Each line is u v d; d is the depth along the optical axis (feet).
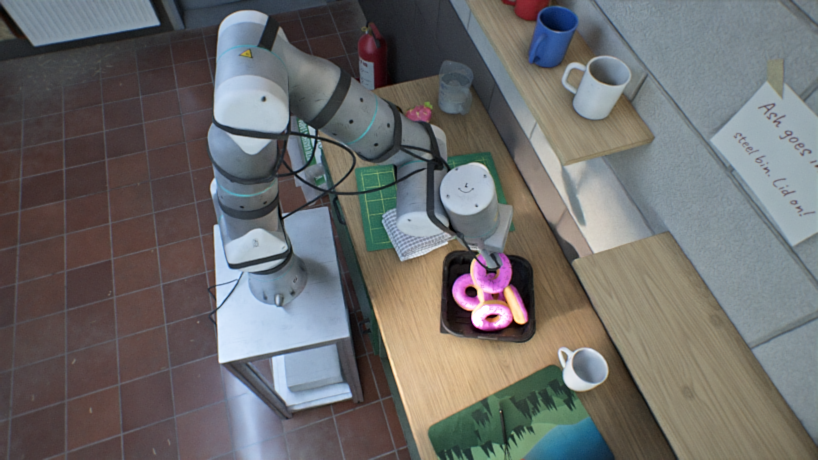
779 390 2.913
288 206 8.384
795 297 2.652
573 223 4.618
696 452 2.732
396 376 4.305
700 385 2.908
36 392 6.834
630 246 3.342
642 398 4.276
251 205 2.888
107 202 8.318
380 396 6.927
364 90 2.763
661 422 2.825
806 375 2.718
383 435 6.684
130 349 7.147
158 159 8.774
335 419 6.764
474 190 2.924
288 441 6.616
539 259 4.886
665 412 2.828
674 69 3.013
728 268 3.023
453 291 4.579
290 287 4.396
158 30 10.251
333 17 10.726
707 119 2.880
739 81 2.626
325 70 2.579
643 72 3.263
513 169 5.410
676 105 3.071
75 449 6.507
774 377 2.921
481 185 2.928
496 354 4.415
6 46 9.589
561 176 4.603
